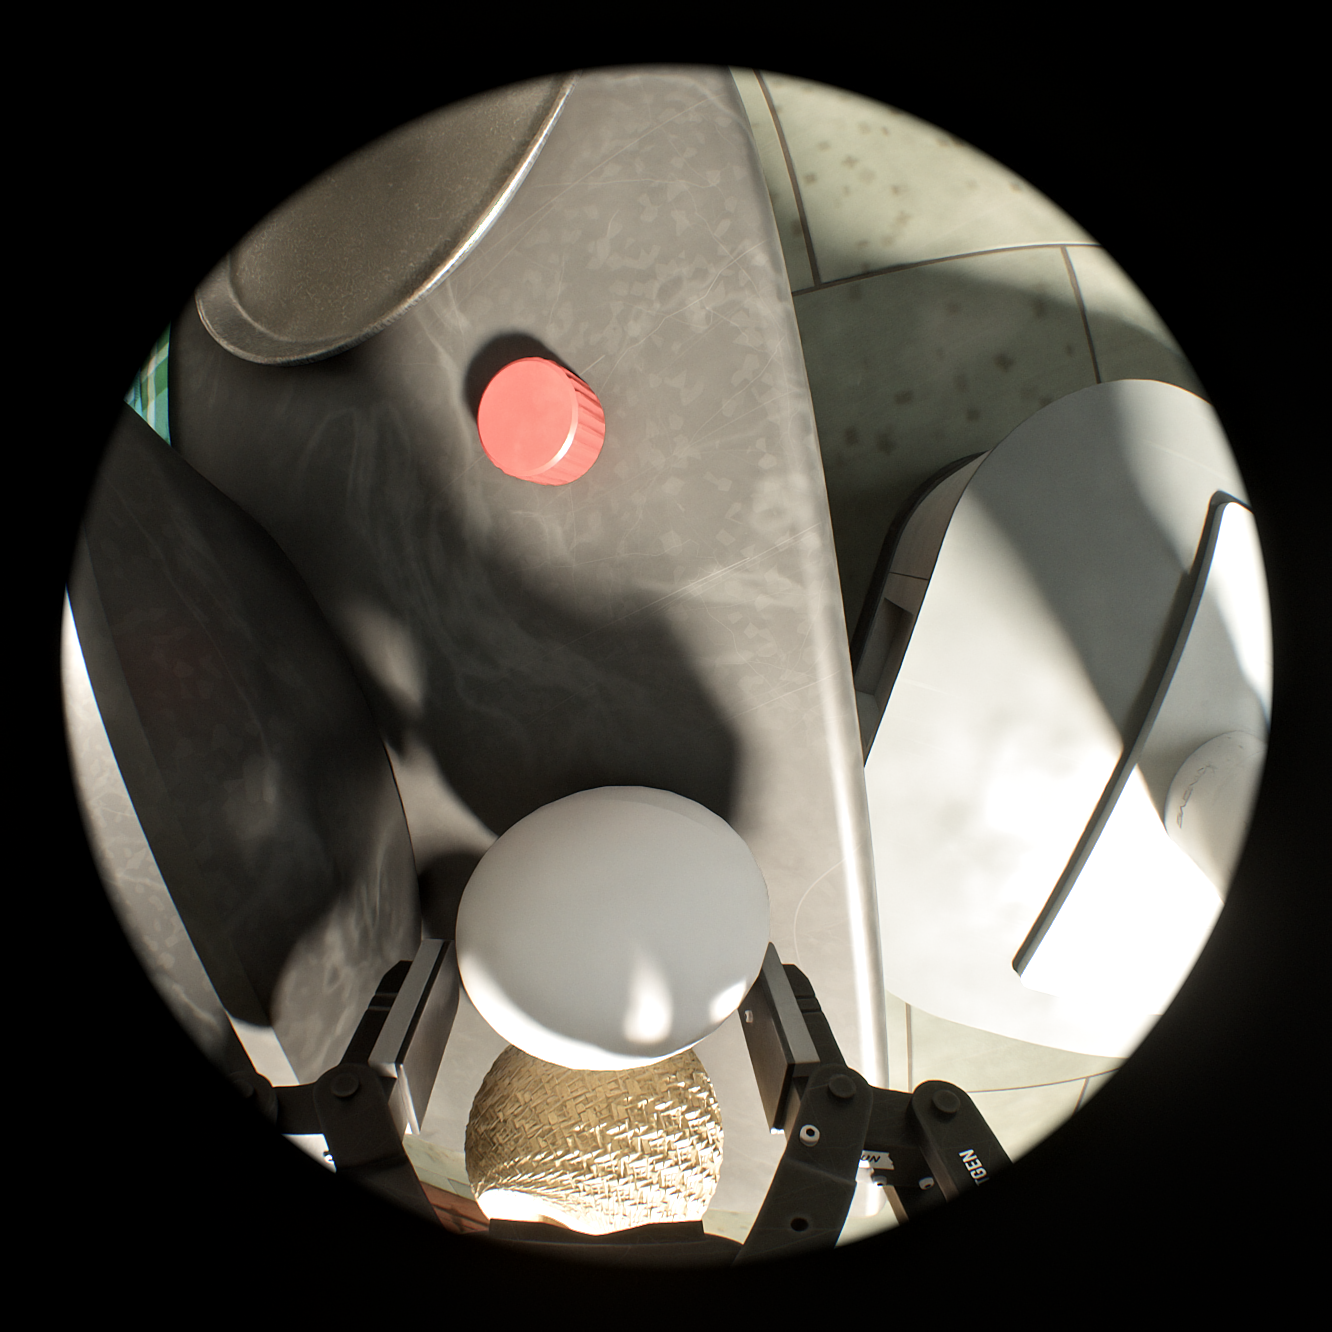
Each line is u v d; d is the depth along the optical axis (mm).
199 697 101
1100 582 288
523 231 127
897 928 366
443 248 132
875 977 144
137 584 95
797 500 123
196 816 92
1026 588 301
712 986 95
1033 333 501
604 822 108
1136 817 296
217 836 96
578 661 147
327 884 119
